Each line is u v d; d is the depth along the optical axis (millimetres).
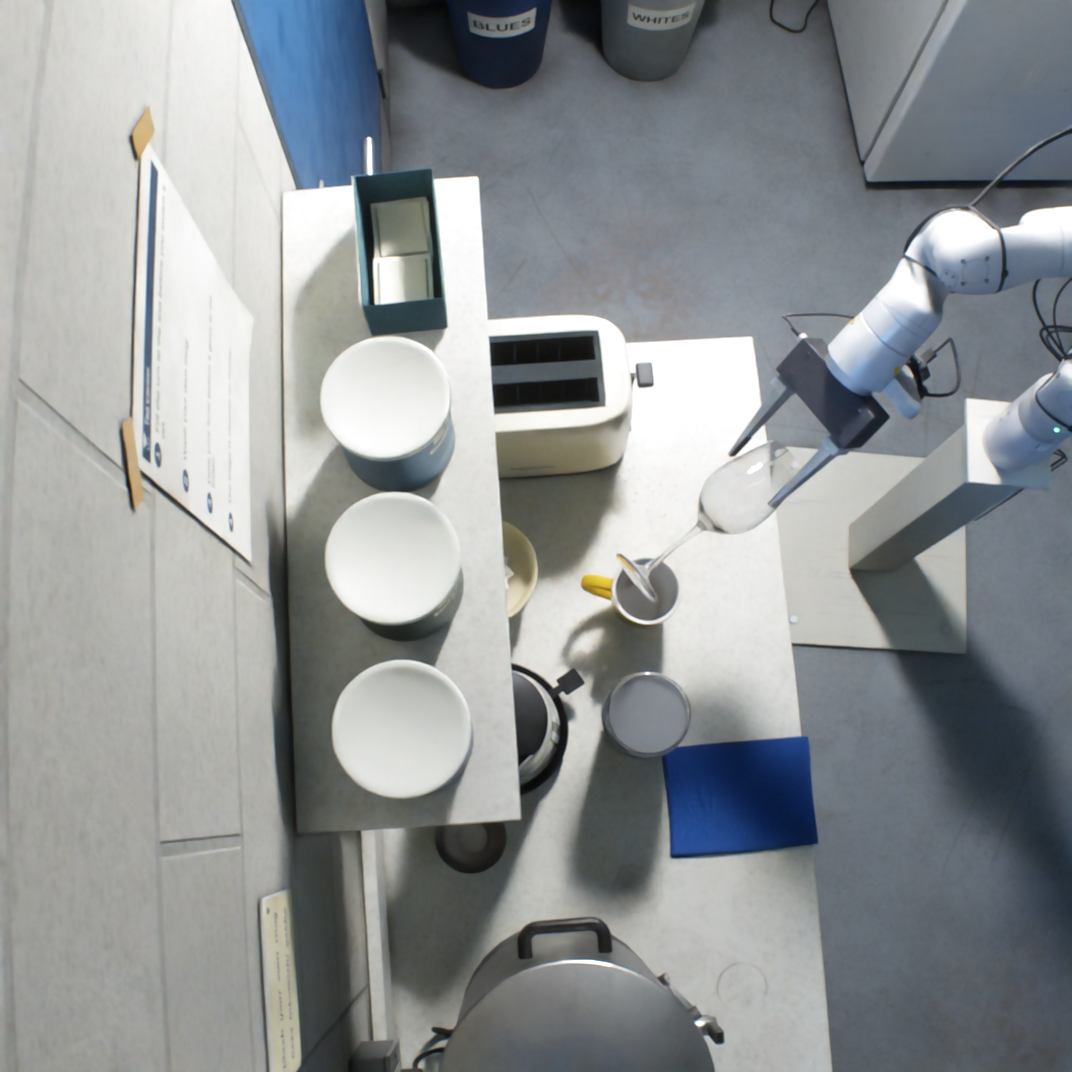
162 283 699
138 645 616
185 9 781
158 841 620
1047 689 2428
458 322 1119
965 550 2490
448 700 913
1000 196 2711
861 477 2527
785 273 2655
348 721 909
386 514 948
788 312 2632
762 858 1482
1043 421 1547
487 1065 1028
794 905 1467
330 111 1598
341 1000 1168
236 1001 748
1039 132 2457
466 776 1018
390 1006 1410
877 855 2347
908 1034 2259
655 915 1465
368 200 1126
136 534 627
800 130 2748
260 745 902
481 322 1119
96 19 586
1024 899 2322
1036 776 2384
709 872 1478
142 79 673
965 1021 2263
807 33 2818
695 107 2761
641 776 1507
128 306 634
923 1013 2269
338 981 1161
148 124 676
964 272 1077
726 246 2671
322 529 1070
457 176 2712
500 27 2494
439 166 2719
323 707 1032
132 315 641
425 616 935
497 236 2675
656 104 2762
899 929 2310
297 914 985
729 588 1566
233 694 826
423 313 1076
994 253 1067
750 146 2736
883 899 2325
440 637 1047
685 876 1476
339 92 1719
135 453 626
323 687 1036
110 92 610
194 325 774
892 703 2422
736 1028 1430
